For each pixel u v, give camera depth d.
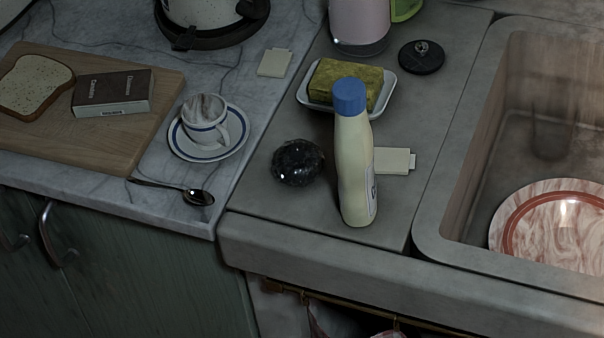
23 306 1.832
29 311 1.838
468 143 1.358
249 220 1.313
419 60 1.456
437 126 1.384
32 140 1.426
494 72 1.440
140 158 1.402
